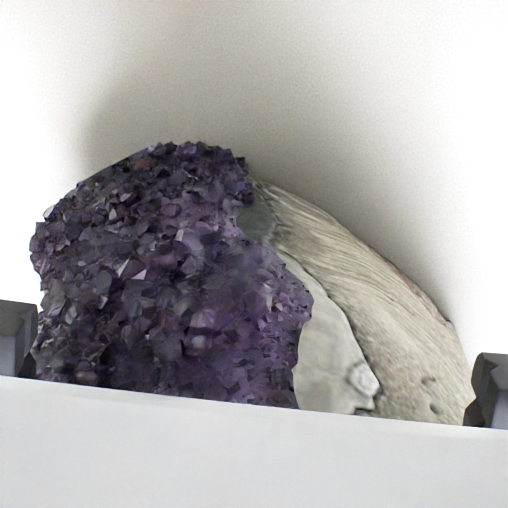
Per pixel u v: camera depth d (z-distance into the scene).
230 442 0.112
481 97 0.246
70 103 0.257
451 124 0.248
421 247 0.253
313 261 0.203
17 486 0.099
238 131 0.253
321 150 0.252
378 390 0.173
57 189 0.260
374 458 0.111
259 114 0.252
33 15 0.254
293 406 0.162
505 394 0.156
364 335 0.183
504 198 0.249
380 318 0.194
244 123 0.253
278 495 0.103
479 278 0.253
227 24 0.250
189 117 0.254
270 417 0.118
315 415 0.121
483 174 0.249
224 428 0.114
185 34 0.251
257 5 0.248
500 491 0.107
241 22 0.249
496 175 0.248
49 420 0.112
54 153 0.259
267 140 0.253
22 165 0.260
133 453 0.107
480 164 0.248
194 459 0.107
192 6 0.250
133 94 0.255
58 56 0.255
